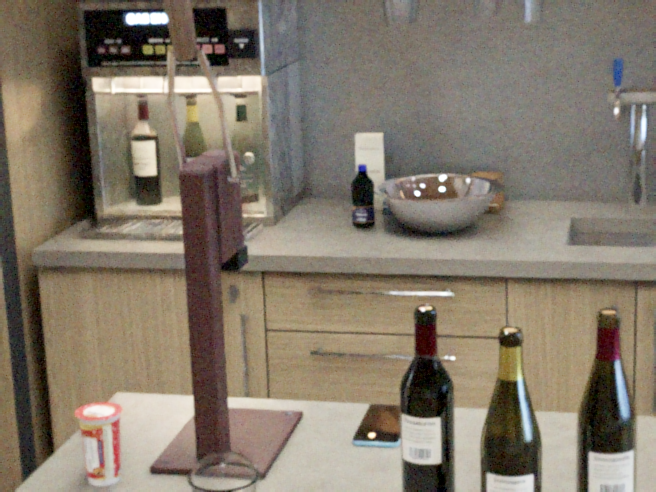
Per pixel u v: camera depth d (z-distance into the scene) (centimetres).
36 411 363.1
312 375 340.7
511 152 380.4
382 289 331.1
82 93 389.2
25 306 355.3
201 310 200.5
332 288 333.8
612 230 358.7
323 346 338.1
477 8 372.6
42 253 346.2
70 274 348.2
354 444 214.7
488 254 326.2
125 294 346.3
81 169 389.6
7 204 343.8
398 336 333.2
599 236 359.6
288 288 336.3
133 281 344.9
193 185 195.9
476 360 330.4
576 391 326.8
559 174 379.0
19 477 354.8
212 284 199.4
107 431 200.4
